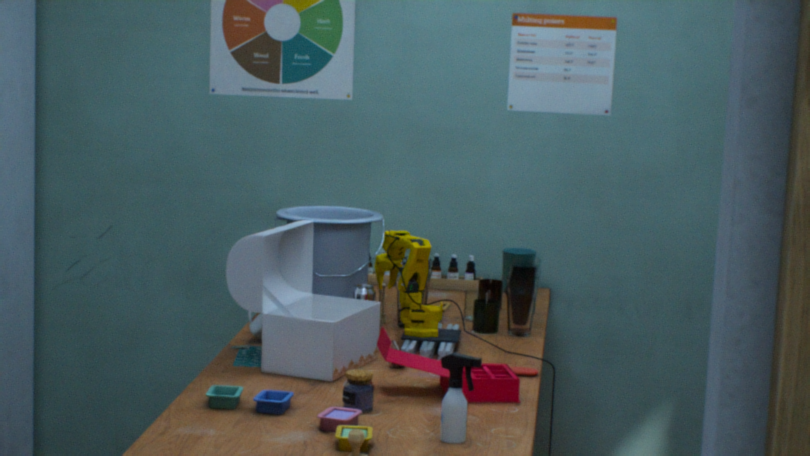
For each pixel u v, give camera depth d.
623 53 5.499
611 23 5.488
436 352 4.659
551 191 5.604
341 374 4.345
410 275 4.684
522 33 5.532
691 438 5.676
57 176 5.823
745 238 1.783
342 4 5.595
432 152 5.636
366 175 5.678
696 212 5.551
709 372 1.945
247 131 5.708
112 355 5.902
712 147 5.510
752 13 1.745
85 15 5.718
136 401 5.918
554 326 5.676
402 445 3.756
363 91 5.634
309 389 4.213
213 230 5.780
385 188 5.677
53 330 5.916
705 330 5.610
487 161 5.616
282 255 4.628
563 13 5.504
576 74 5.530
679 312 5.612
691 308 5.605
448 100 5.601
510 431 3.899
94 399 5.938
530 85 5.556
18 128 5.637
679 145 5.523
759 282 1.789
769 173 1.769
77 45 5.739
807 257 1.720
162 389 5.898
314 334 4.296
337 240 4.861
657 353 5.644
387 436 3.822
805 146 1.702
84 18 5.720
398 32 5.586
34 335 5.929
